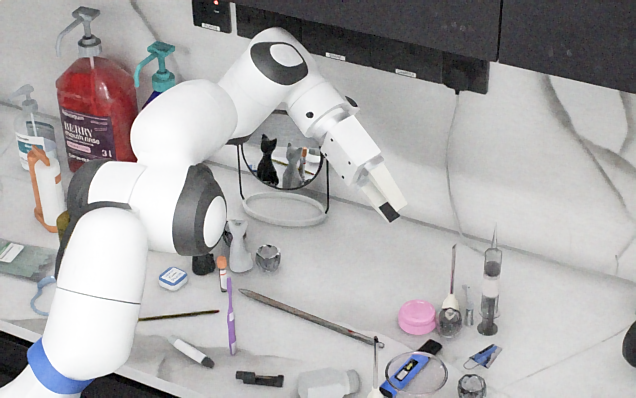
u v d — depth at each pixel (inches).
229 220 91.66
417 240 96.61
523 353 86.09
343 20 74.18
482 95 89.20
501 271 93.36
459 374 84.52
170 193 63.34
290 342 87.42
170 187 63.54
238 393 83.42
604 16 66.10
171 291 92.15
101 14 102.44
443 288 91.88
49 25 105.98
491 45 70.33
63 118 101.37
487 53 70.73
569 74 68.99
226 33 97.27
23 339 93.33
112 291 60.43
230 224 91.69
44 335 61.42
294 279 93.03
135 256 61.23
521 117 88.66
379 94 93.48
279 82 75.75
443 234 97.17
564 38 67.92
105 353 60.46
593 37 67.07
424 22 71.59
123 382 88.52
